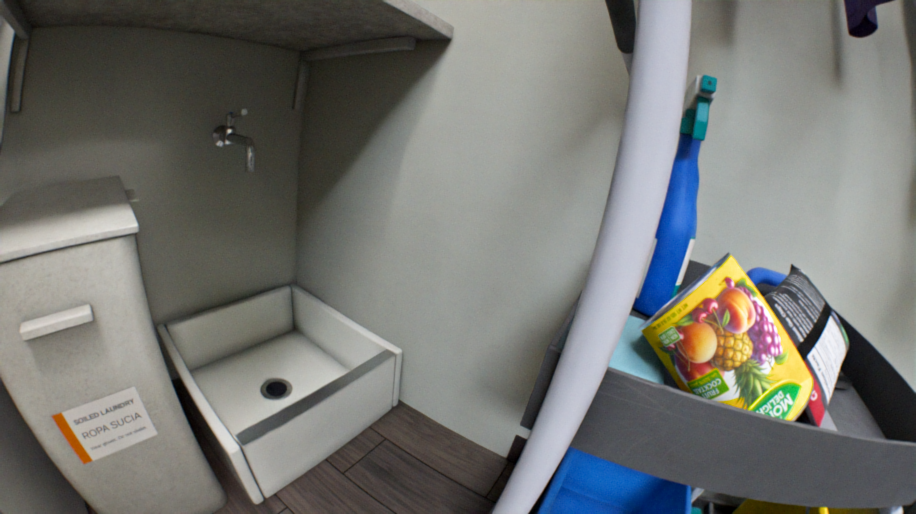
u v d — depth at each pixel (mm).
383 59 700
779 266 379
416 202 714
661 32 90
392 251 773
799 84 311
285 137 850
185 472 333
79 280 200
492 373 688
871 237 268
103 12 258
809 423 128
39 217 189
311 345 952
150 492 264
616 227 113
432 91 649
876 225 259
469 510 553
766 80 343
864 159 261
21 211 179
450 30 584
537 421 148
